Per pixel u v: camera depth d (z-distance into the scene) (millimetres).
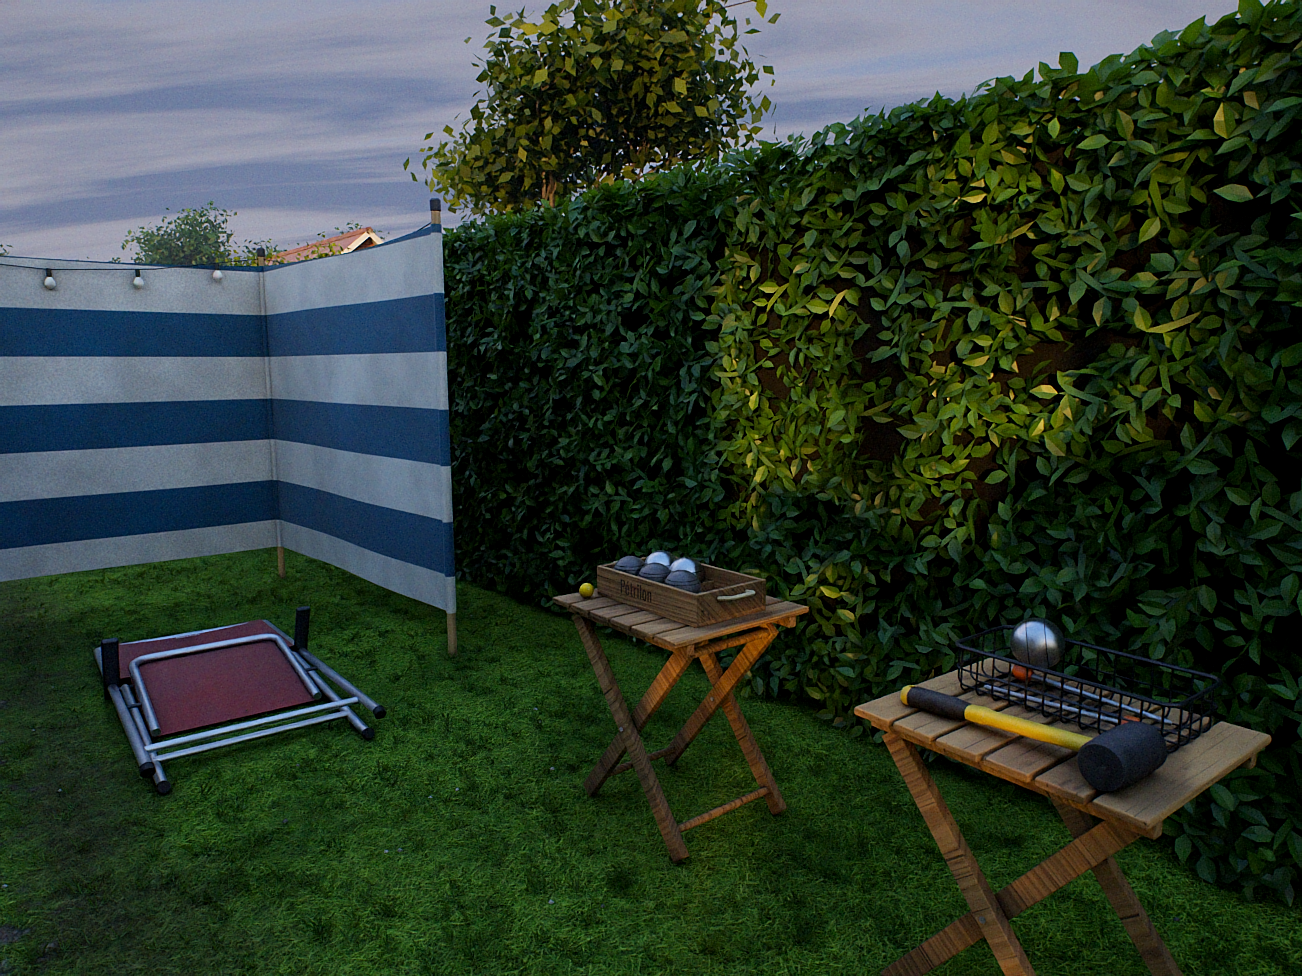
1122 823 931
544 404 3186
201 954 1330
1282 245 1394
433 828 1689
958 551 1814
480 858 1585
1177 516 1567
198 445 3443
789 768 1908
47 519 3167
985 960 1306
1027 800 1783
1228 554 1510
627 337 2620
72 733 2139
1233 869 1466
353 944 1351
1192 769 991
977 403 1779
